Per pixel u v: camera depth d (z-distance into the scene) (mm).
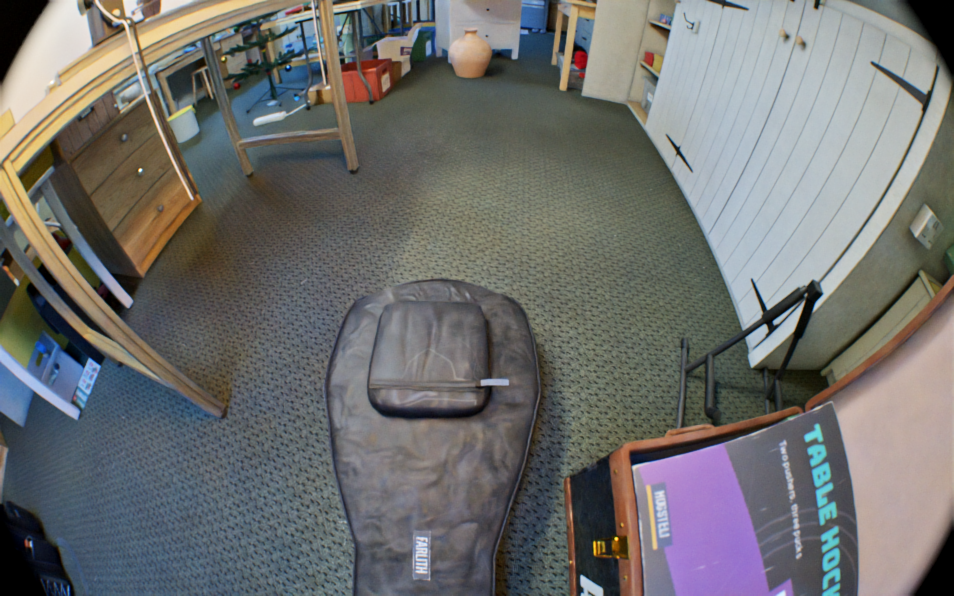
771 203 773
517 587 535
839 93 386
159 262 1068
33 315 539
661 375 845
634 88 2028
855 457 301
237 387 777
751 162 855
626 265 1092
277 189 1344
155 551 434
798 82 532
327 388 652
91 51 155
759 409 763
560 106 1982
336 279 1020
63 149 418
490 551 475
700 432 427
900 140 233
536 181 1373
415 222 1188
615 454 434
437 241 1129
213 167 1553
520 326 757
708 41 956
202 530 521
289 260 1068
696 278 1073
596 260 1100
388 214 1215
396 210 1230
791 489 278
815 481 263
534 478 689
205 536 513
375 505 510
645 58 1783
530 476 692
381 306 777
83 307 295
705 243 1197
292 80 2637
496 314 773
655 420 767
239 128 1911
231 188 1380
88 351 672
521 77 2390
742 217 936
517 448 592
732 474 333
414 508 511
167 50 327
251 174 1427
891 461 211
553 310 970
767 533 261
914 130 179
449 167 1422
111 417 635
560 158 1513
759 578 227
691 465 365
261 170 1467
